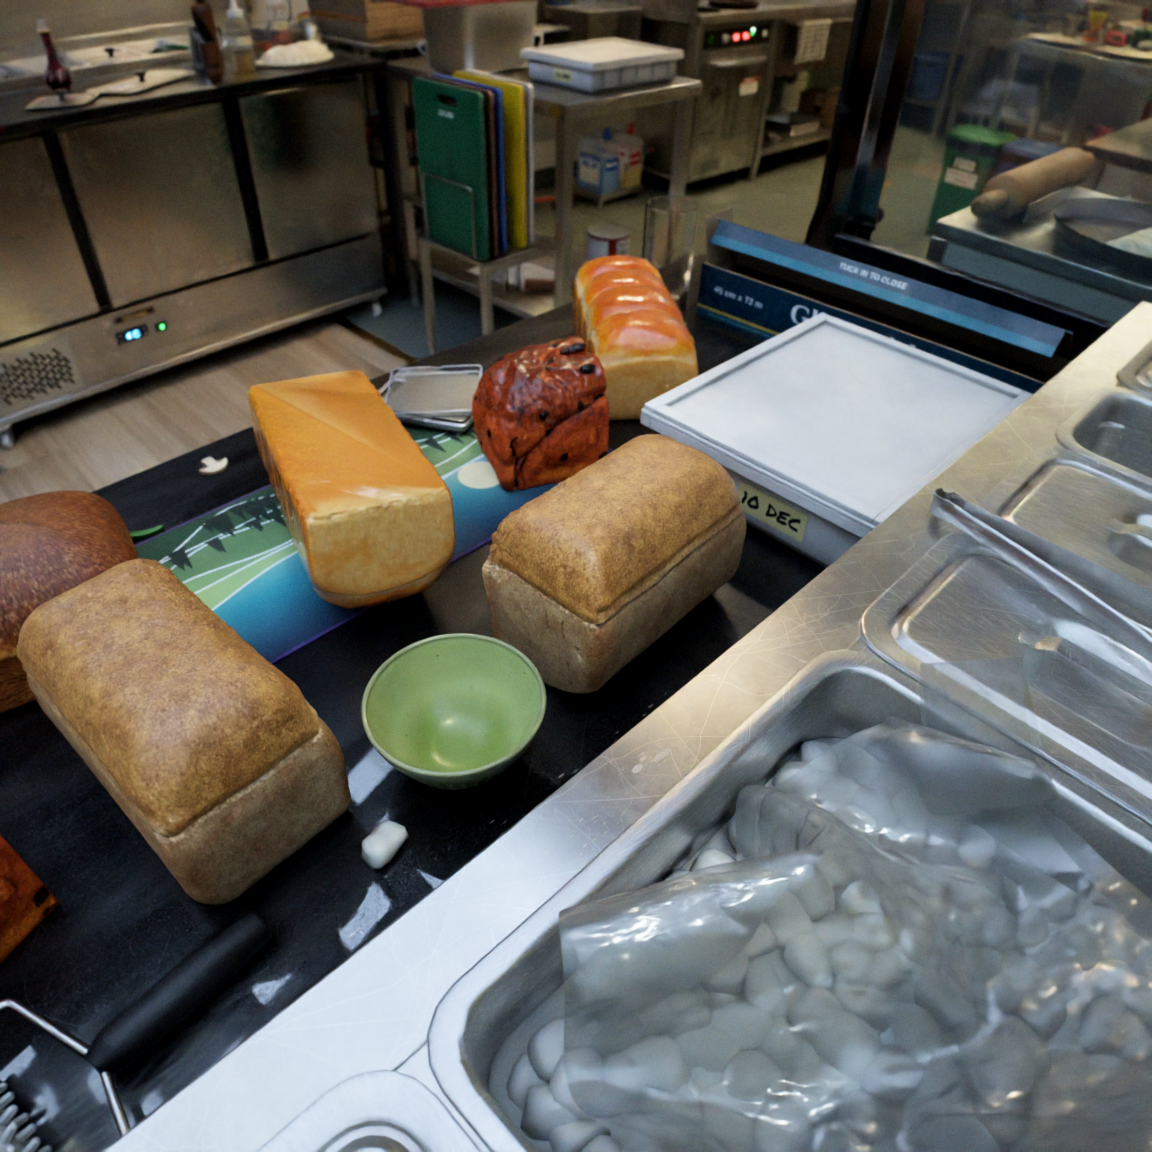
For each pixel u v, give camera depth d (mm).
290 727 453
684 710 447
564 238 2424
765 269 1127
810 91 4940
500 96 2122
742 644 486
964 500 567
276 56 2476
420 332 3019
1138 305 901
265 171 2520
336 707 607
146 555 726
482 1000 331
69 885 494
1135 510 593
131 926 477
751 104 4233
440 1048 314
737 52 3957
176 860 424
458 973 339
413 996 331
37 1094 405
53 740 575
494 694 580
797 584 722
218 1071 306
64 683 447
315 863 513
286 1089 303
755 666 473
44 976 451
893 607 507
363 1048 315
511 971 340
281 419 701
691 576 611
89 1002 442
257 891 497
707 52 3814
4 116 2022
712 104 4023
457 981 334
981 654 479
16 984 447
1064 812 413
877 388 831
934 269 1056
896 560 547
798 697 453
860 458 732
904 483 705
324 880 504
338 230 2804
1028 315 997
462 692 585
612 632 555
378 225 3639
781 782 469
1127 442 750
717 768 416
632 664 647
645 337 862
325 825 513
